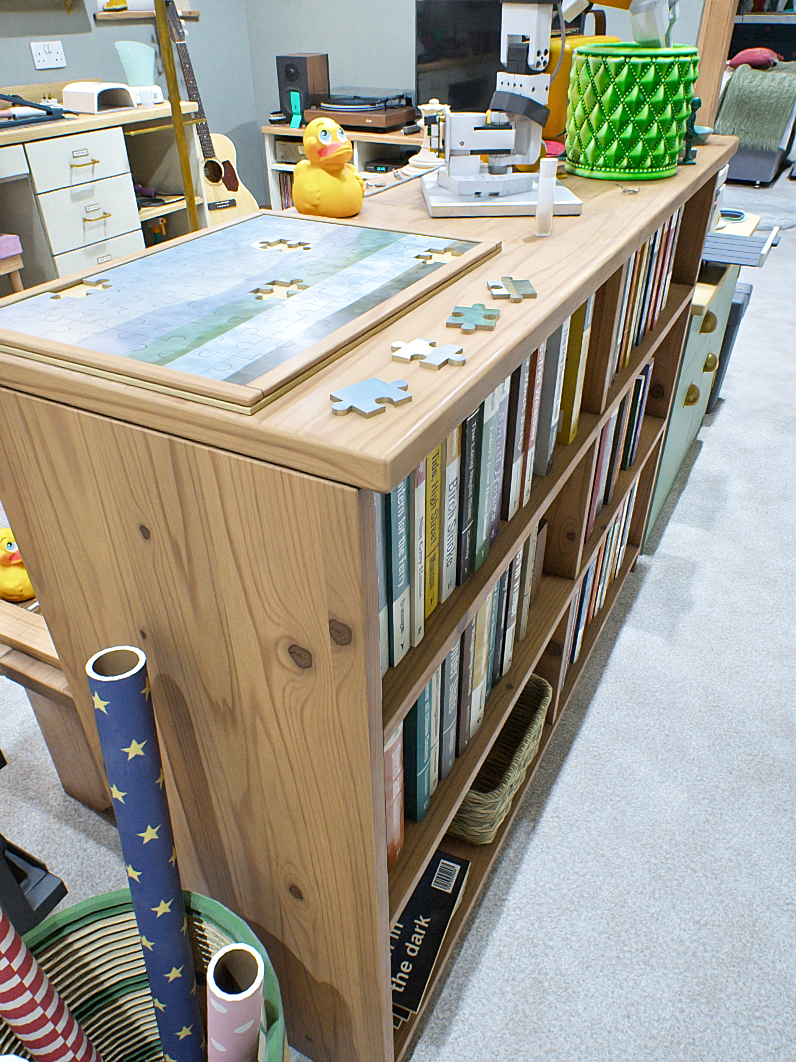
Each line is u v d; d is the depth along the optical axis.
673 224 1.132
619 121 0.931
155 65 3.421
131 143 3.249
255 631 0.537
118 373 0.473
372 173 3.461
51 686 0.883
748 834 1.230
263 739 0.610
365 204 0.872
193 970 0.732
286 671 0.544
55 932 0.710
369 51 3.624
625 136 0.939
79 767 1.206
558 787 1.304
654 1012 1.017
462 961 1.071
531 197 0.833
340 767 0.577
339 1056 0.914
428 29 3.186
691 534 1.909
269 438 0.432
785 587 1.738
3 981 0.622
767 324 3.104
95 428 0.504
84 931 0.728
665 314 1.277
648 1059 0.972
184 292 0.591
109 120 2.691
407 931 0.996
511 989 1.041
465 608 0.671
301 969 0.827
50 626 0.687
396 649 0.605
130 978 0.795
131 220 2.895
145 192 3.198
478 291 0.617
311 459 0.425
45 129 2.489
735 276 2.058
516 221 0.804
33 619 0.945
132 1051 0.862
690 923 1.113
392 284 0.604
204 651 0.583
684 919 1.118
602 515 1.269
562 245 0.728
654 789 1.300
